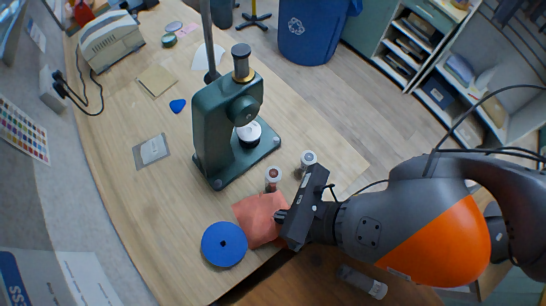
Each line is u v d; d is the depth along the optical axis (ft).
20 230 0.548
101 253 1.062
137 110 2.005
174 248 1.550
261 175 1.786
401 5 4.133
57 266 0.653
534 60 2.574
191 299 1.412
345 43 6.446
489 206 1.734
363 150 5.024
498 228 1.474
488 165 0.534
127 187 1.712
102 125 1.939
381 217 0.752
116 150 1.838
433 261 0.549
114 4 2.386
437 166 0.640
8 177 0.600
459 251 0.496
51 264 0.624
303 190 1.023
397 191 0.737
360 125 5.280
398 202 0.704
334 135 1.939
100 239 1.147
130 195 1.687
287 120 1.982
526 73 2.988
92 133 1.903
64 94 1.417
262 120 1.900
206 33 0.930
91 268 0.879
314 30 4.704
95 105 2.036
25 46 1.117
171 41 2.284
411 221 0.629
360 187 4.685
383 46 5.728
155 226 1.604
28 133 0.893
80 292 0.688
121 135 1.897
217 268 1.510
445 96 4.933
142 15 2.686
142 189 1.711
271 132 1.858
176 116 1.979
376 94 5.693
